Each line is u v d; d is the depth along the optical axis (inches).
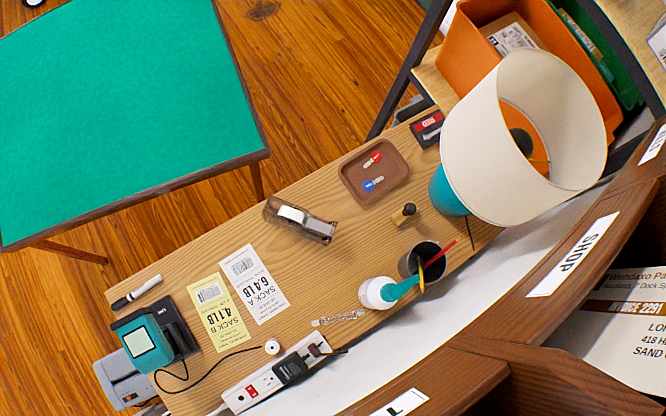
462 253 31.64
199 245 31.84
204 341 30.02
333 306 30.71
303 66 70.67
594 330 6.84
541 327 5.86
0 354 57.40
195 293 30.89
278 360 28.44
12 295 60.34
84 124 37.88
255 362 29.65
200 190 65.12
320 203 32.66
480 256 32.22
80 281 61.34
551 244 20.04
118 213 64.18
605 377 3.52
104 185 36.30
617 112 28.16
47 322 59.42
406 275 28.94
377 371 20.49
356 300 30.81
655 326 4.89
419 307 29.62
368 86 69.76
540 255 19.89
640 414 2.53
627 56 14.29
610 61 35.70
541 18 32.28
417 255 31.29
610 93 28.15
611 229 6.87
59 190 36.18
